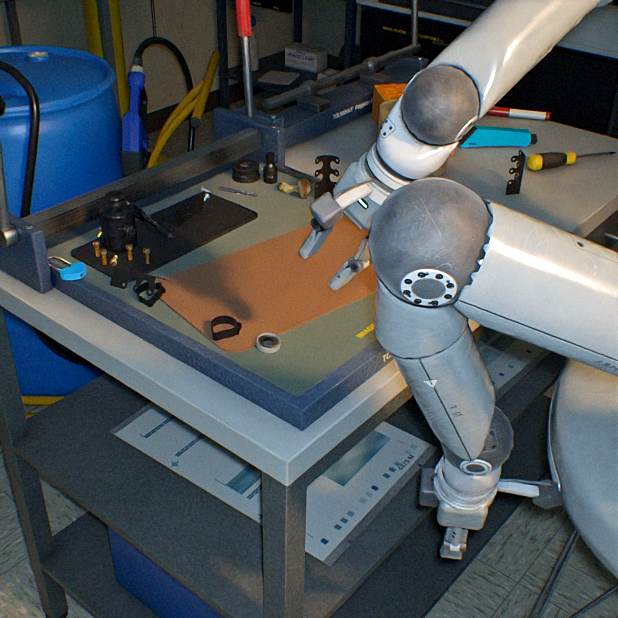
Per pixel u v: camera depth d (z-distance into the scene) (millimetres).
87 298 1184
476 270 585
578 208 1484
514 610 1852
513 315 601
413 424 1574
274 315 1120
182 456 1489
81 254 1249
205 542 1330
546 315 599
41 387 2254
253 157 1571
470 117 768
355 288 1180
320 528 1355
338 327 1105
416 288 592
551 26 775
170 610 1541
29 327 2133
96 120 1992
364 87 1860
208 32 4209
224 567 1290
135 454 1495
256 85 4144
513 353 1763
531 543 2011
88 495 1411
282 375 1018
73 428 1551
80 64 2108
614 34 2754
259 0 3844
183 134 4150
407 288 594
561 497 909
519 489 907
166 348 1101
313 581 1271
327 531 1350
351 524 1363
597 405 946
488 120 1841
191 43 4148
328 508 1391
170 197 1423
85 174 2006
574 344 617
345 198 815
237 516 1377
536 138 1715
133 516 1374
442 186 590
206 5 4132
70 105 1904
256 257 1249
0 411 1480
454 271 578
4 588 1881
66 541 1739
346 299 1156
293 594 1108
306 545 1325
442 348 661
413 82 773
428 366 683
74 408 1598
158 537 1338
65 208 1255
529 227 597
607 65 2831
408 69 1973
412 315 628
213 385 1052
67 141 1939
